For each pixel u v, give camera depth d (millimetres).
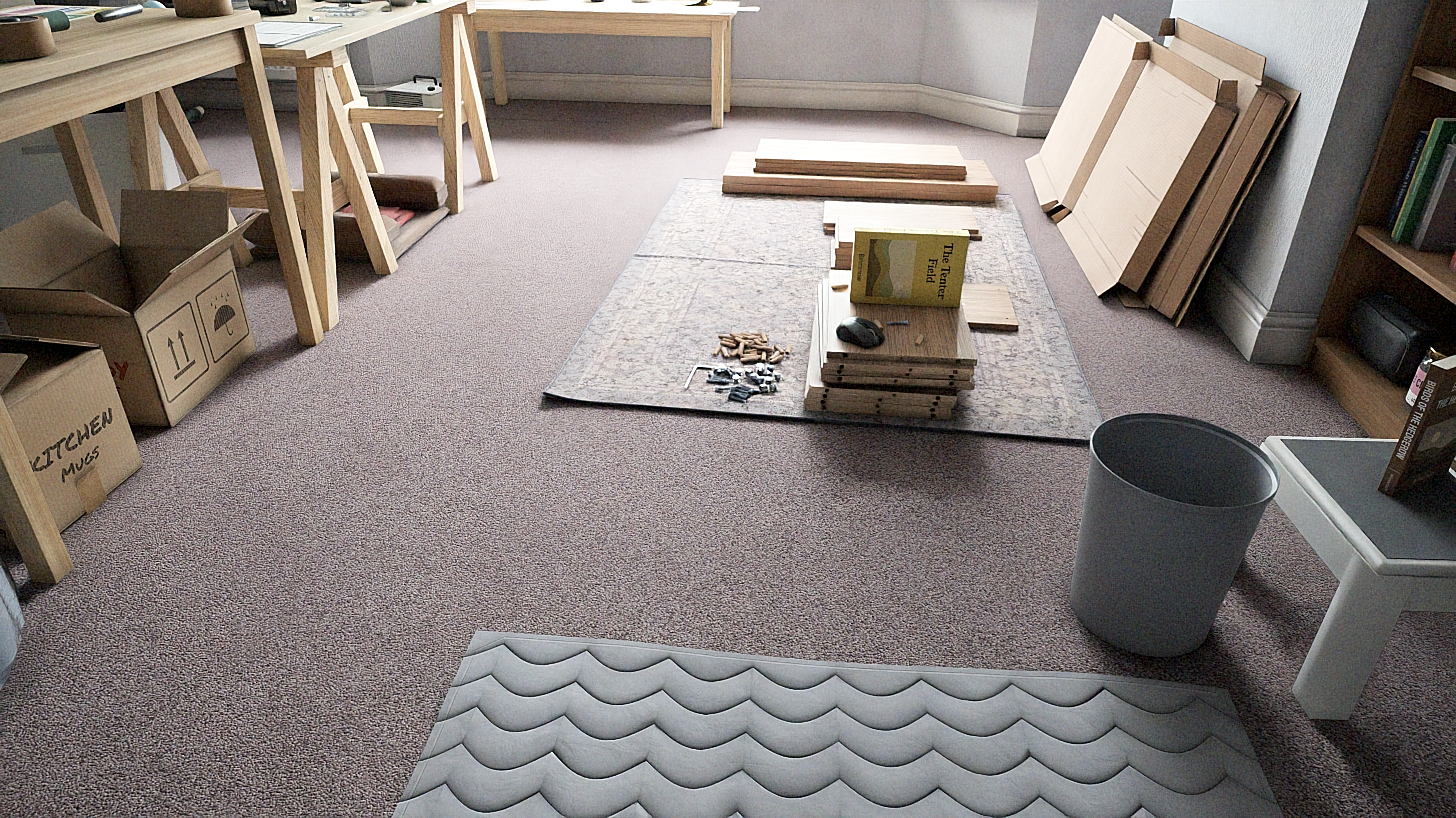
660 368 2099
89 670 1313
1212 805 1138
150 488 1693
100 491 1644
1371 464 1358
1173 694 1285
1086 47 3784
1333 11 1926
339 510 1641
